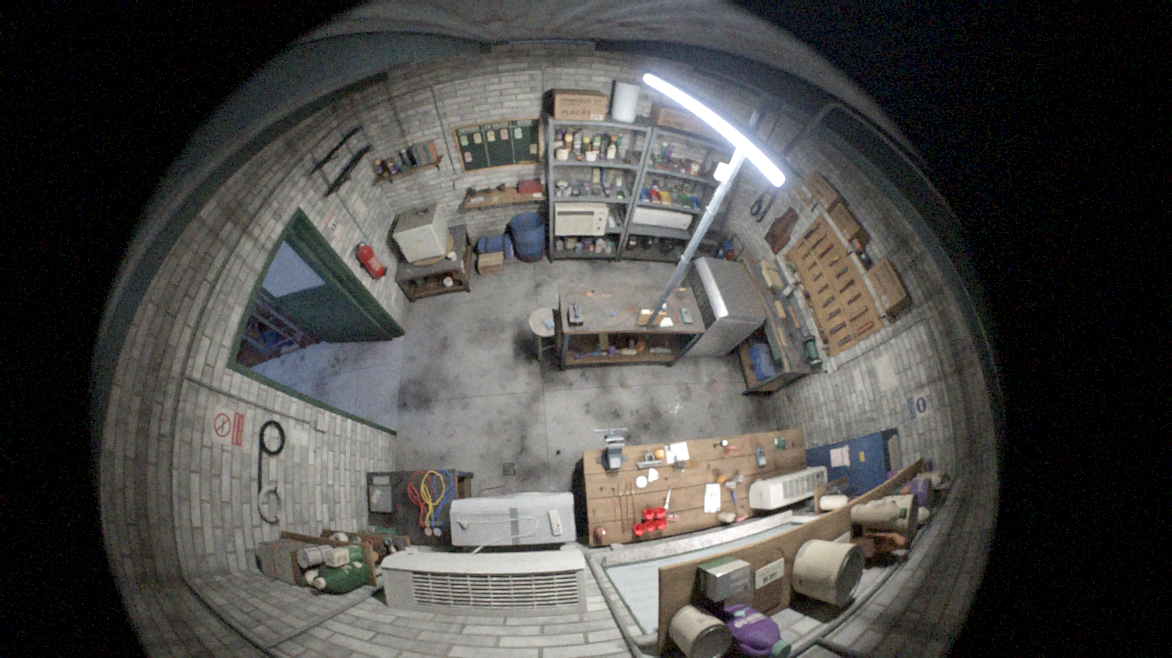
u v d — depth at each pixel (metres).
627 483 1.932
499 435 2.921
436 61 0.759
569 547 1.109
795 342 2.186
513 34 0.390
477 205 2.413
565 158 1.850
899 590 0.236
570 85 1.222
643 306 2.252
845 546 0.415
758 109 0.344
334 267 1.768
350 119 1.054
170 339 0.372
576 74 1.090
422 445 2.908
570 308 2.163
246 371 0.965
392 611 0.847
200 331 0.576
